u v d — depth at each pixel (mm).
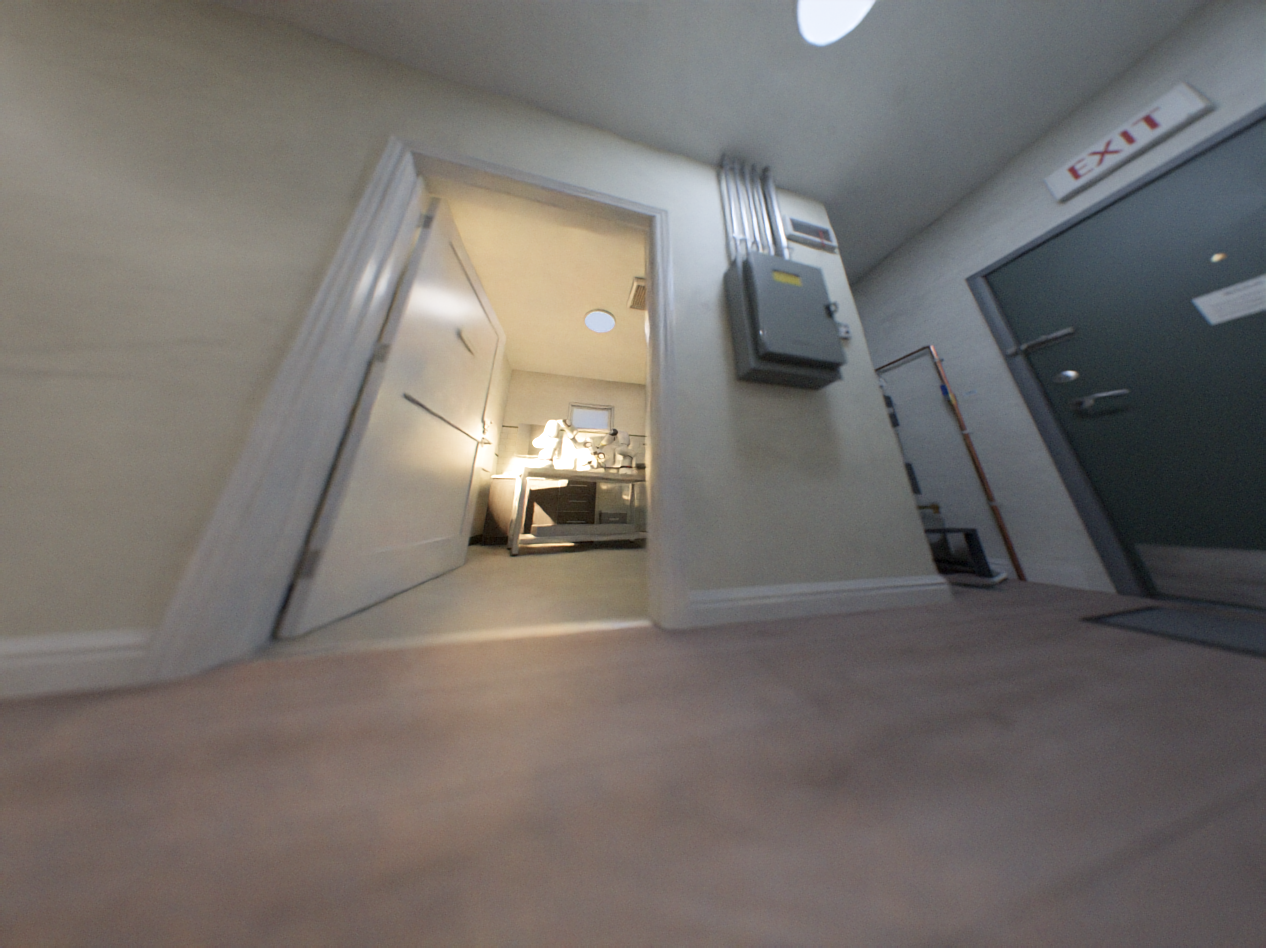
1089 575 1075
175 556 528
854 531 925
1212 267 908
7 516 493
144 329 624
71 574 491
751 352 920
